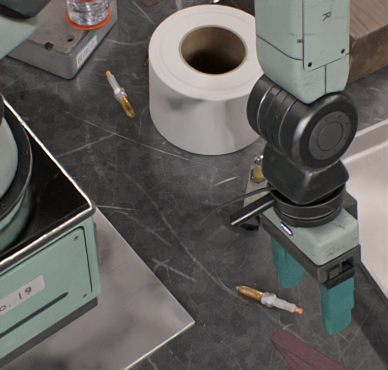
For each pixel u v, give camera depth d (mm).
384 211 1182
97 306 1092
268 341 1082
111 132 1244
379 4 1260
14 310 914
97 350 1061
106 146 1231
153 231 1161
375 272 1133
